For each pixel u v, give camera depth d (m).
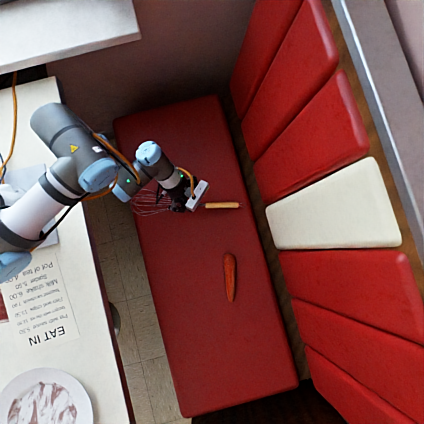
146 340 1.376
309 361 0.852
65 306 0.674
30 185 0.696
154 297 0.950
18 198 0.646
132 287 1.403
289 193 0.746
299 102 0.572
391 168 0.380
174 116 1.013
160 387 1.353
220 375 0.920
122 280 1.407
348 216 0.501
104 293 0.699
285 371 0.922
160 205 0.979
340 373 0.684
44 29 0.688
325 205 0.565
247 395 0.914
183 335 0.933
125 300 1.396
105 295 0.702
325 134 0.508
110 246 1.424
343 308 0.591
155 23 0.826
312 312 0.751
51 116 0.500
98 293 0.679
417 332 0.407
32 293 0.677
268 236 1.029
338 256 0.569
